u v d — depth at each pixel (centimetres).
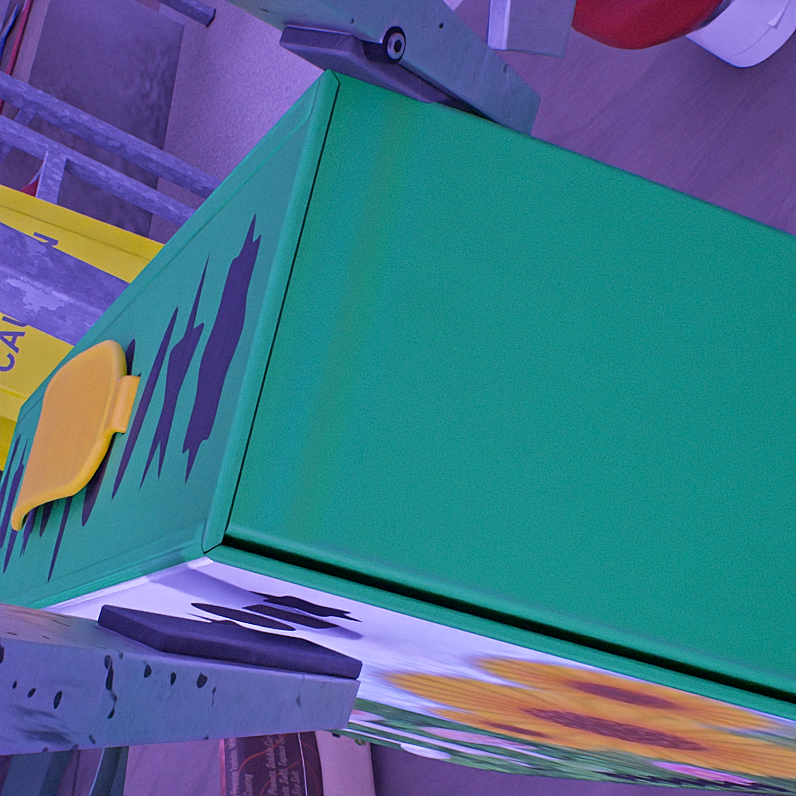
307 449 17.1
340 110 17.5
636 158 62.9
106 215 413.3
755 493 18.3
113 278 93.5
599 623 17.7
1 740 15.0
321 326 17.3
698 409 18.2
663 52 64.1
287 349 17.2
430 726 30.6
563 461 17.8
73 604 24.5
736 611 18.1
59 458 25.4
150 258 212.1
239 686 17.6
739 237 18.6
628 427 18.0
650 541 17.9
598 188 18.2
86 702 15.8
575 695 20.6
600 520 17.8
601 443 17.9
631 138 63.8
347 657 19.3
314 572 17.1
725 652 18.1
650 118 63.1
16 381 203.4
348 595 17.1
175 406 20.1
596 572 17.8
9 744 15.1
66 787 254.2
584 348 18.0
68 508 26.3
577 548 17.7
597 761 29.7
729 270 18.5
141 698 16.4
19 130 334.6
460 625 17.4
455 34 17.6
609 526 17.8
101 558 22.2
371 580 17.7
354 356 17.3
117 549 21.2
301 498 17.1
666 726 21.7
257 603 19.2
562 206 18.1
